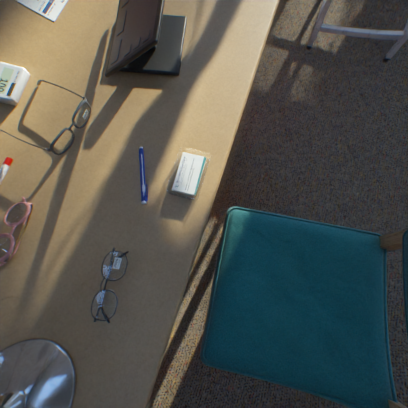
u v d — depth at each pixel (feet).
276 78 5.253
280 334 2.521
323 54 5.385
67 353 1.705
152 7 1.981
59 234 1.930
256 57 2.340
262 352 2.488
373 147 4.817
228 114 2.189
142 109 2.211
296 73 5.277
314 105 5.074
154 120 2.182
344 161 4.751
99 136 2.146
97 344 1.730
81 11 2.486
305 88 5.180
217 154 2.091
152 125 2.169
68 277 1.847
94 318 1.730
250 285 2.657
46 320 1.775
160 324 1.757
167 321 1.761
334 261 2.702
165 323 1.758
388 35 4.914
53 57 2.357
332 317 2.579
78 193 2.015
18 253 1.897
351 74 5.245
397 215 4.472
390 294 4.138
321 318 2.581
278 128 4.952
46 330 1.759
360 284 2.635
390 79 5.189
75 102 2.235
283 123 4.979
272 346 2.497
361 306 2.581
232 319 2.580
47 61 2.346
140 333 1.744
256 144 4.868
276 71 5.298
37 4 2.487
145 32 1.950
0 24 2.427
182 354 3.938
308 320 2.578
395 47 5.049
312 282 2.675
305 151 4.815
